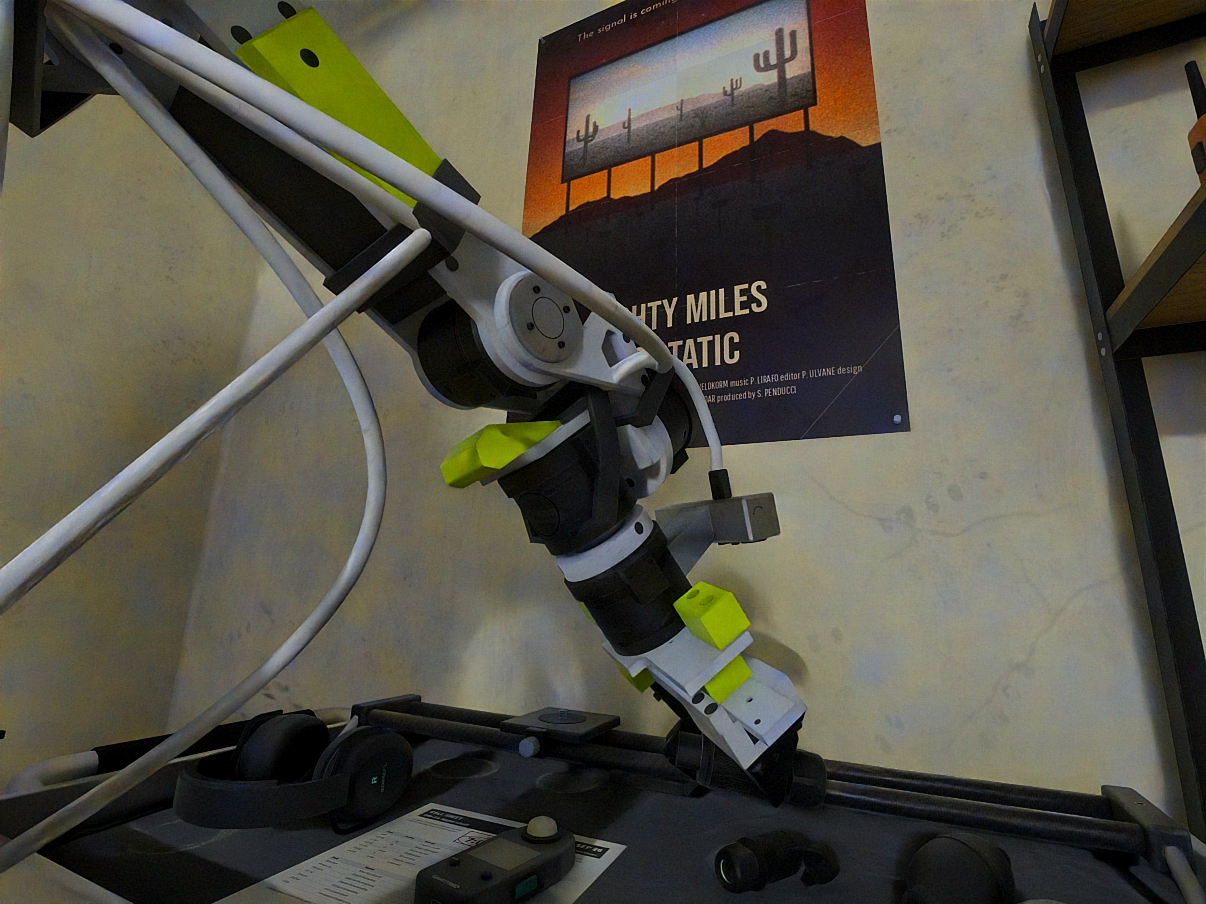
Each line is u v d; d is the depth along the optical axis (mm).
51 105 204
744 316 827
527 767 703
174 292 1249
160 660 1165
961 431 673
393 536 1029
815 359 768
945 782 500
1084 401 626
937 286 723
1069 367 640
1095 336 617
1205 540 555
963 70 773
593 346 288
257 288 1421
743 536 318
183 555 1222
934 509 666
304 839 482
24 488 997
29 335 1020
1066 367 641
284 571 1135
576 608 837
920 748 618
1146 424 580
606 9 1111
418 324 288
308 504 1151
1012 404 656
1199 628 542
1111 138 674
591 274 969
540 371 263
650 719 752
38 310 1034
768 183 859
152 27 135
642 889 418
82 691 1045
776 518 325
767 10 938
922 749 617
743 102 914
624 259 945
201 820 435
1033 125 717
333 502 1119
